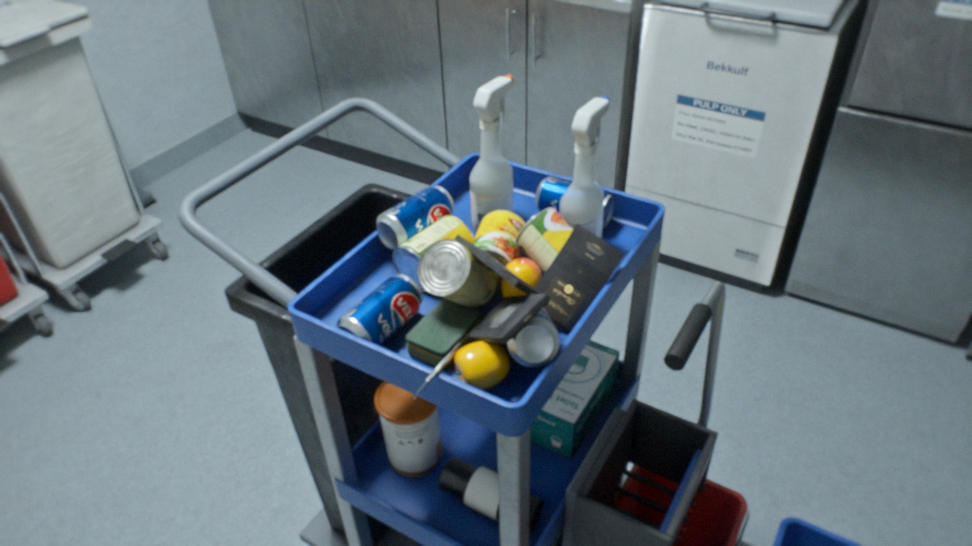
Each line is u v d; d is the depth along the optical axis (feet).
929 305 6.979
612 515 3.532
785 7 6.188
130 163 9.868
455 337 3.131
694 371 7.089
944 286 6.800
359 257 3.589
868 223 6.849
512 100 8.237
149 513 6.024
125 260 8.809
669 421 4.014
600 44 7.288
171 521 5.958
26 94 6.871
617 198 3.908
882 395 6.778
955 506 5.846
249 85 10.550
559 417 4.057
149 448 6.554
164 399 7.014
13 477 6.350
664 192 7.764
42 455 6.529
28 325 7.926
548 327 2.881
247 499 6.101
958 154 6.115
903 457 6.230
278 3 9.329
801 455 6.278
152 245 8.622
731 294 7.972
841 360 7.144
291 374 4.108
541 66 7.790
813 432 6.467
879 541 5.628
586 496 3.635
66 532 5.908
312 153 10.762
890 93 6.124
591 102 3.351
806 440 6.401
